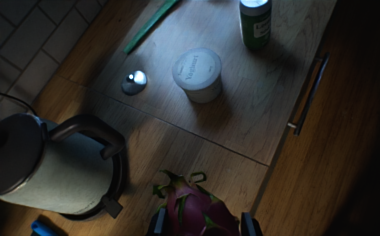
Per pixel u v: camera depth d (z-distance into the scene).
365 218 1.104
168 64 0.604
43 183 0.350
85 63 0.687
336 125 1.300
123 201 0.494
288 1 0.584
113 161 0.499
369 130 1.246
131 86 0.597
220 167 0.469
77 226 0.498
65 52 0.708
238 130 0.489
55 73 0.705
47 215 0.527
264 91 0.507
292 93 0.489
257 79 0.523
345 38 1.487
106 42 0.698
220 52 0.577
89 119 0.364
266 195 1.256
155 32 0.661
